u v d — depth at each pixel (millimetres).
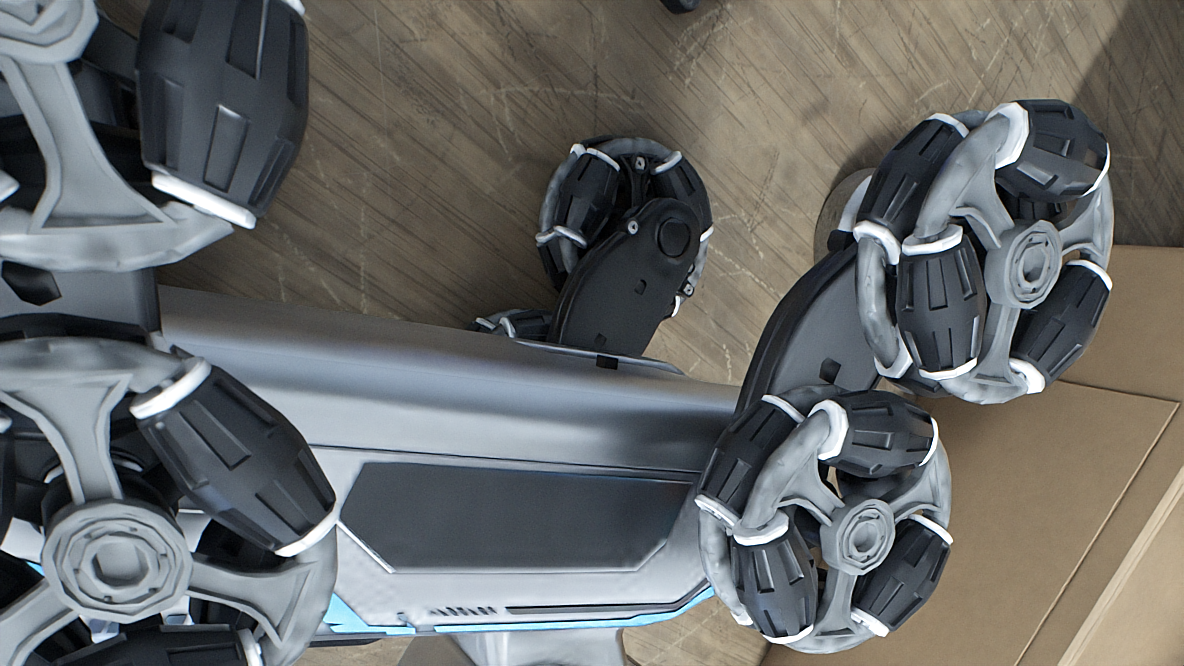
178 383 97
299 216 228
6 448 93
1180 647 520
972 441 326
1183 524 475
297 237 230
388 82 228
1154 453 279
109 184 91
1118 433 288
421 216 242
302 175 226
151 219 93
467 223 249
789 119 286
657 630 331
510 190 251
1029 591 291
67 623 102
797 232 301
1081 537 285
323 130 225
